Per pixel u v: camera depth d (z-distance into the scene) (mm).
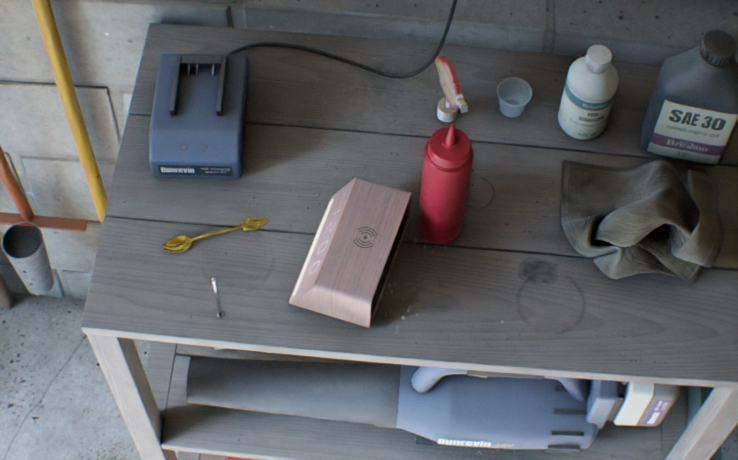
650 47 1593
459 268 1449
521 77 1588
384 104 1564
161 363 1817
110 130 1885
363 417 1694
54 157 1977
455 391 1659
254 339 1401
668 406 1596
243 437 1761
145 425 1686
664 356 1394
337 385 1687
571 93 1477
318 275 1365
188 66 1504
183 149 1467
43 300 2421
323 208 1487
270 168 1514
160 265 1446
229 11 1618
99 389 2328
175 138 1468
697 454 1604
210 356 1825
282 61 1596
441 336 1405
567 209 1486
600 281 1442
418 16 1595
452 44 1633
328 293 1361
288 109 1558
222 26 1642
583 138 1535
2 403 2308
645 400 1582
